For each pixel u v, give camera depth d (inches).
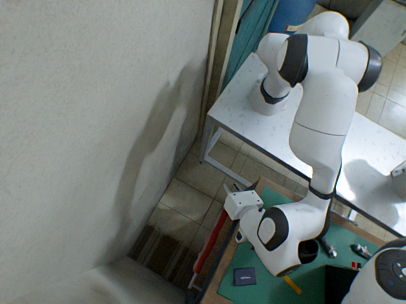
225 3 33.53
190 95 44.49
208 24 34.21
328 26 22.85
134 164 34.60
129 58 20.18
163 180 60.84
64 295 27.33
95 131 20.89
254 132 44.96
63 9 12.32
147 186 48.31
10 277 19.61
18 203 16.30
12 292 20.99
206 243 43.12
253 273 35.89
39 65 12.65
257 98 44.47
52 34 12.46
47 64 13.08
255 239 27.13
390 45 83.37
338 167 22.83
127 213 44.19
